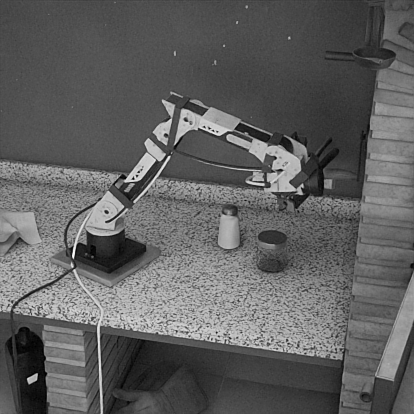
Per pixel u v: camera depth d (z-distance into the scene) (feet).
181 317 6.643
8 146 8.582
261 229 7.871
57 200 8.300
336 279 7.154
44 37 8.010
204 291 6.964
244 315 6.680
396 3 5.111
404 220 5.686
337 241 7.704
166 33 7.749
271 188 6.498
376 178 5.623
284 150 6.354
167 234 7.762
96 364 7.299
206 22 7.630
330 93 7.669
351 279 7.158
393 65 5.289
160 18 7.702
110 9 7.763
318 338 6.437
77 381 7.097
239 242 7.564
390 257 5.815
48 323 6.879
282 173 6.466
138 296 6.885
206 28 7.653
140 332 6.728
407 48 5.228
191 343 6.671
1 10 7.986
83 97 8.186
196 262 7.351
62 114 8.308
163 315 6.662
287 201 6.982
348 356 6.233
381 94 5.357
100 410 7.563
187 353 8.607
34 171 8.560
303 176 6.386
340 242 7.690
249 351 6.590
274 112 7.853
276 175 6.496
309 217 8.088
